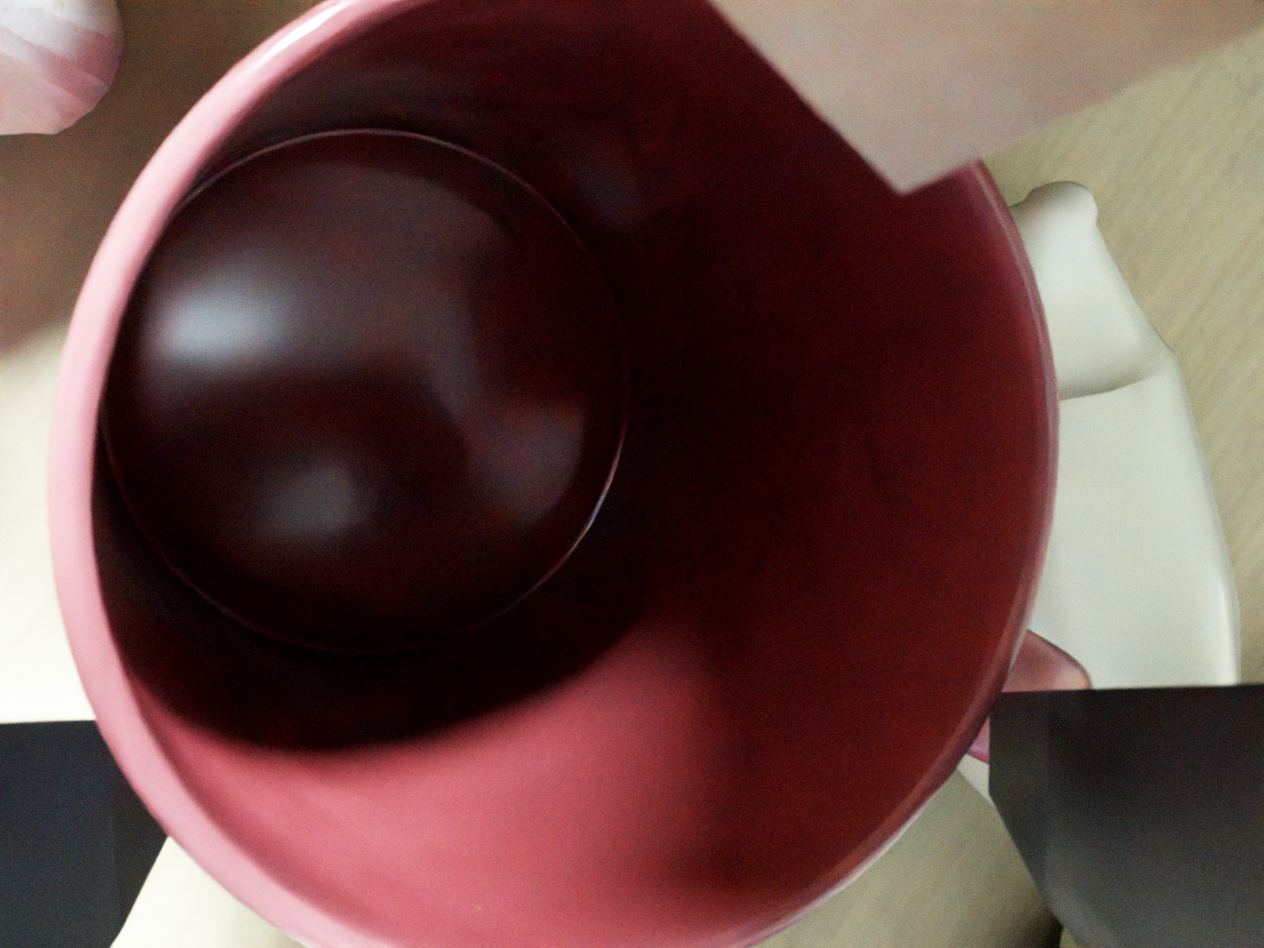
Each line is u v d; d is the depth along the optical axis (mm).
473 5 97
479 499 191
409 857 116
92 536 84
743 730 134
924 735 115
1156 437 186
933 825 235
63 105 143
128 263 82
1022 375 111
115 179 170
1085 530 183
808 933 228
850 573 135
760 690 137
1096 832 100
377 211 179
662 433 186
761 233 141
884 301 127
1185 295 239
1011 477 115
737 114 122
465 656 184
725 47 108
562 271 191
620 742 144
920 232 115
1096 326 185
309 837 108
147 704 93
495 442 190
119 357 170
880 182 115
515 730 155
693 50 111
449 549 190
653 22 106
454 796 135
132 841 110
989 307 112
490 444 190
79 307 82
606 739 146
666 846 121
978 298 113
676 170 145
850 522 138
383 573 187
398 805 129
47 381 171
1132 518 183
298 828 109
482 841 124
